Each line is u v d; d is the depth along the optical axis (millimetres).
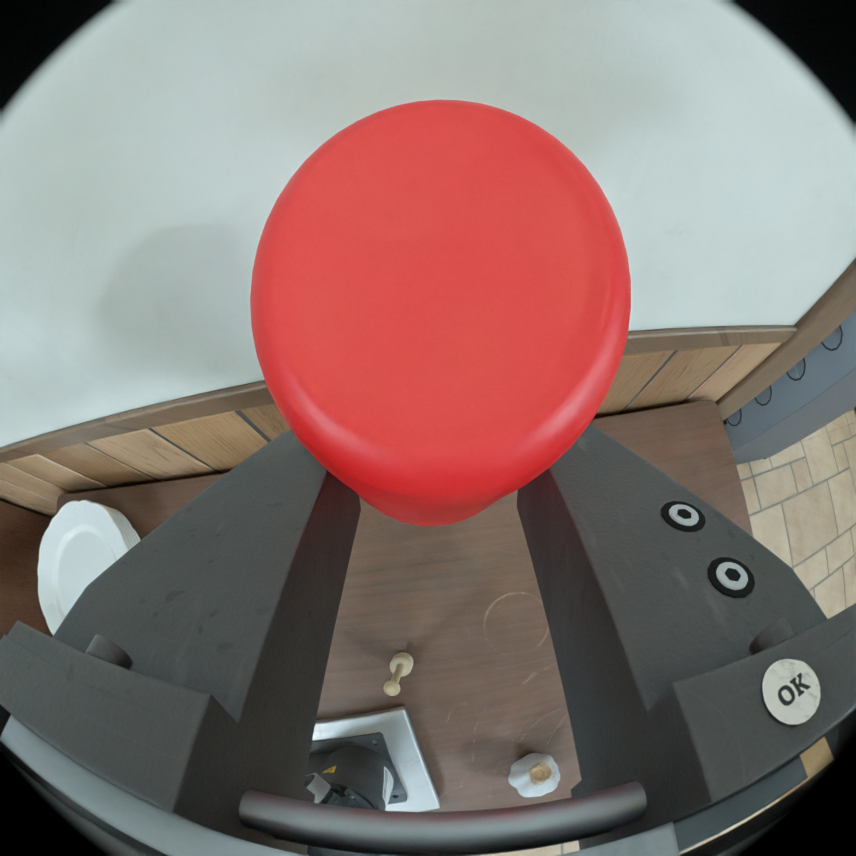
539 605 368
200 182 130
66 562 352
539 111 123
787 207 153
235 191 140
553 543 68
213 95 94
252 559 52
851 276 194
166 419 301
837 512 1092
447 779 302
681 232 189
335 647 361
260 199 148
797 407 662
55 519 359
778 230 174
